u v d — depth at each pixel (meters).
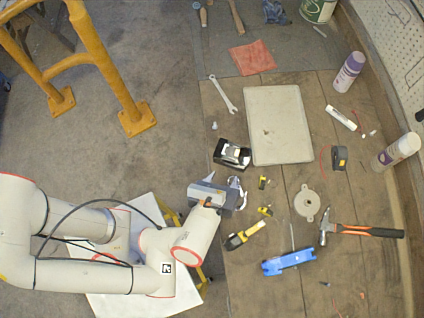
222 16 1.168
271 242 0.875
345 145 0.973
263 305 0.811
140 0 2.418
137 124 1.960
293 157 0.957
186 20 2.306
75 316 1.569
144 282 0.626
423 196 0.821
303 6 1.124
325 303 0.805
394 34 0.803
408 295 0.790
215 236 1.752
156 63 2.159
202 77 1.063
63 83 2.131
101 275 0.565
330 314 0.791
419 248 0.789
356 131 0.990
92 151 1.936
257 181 0.937
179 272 0.983
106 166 1.900
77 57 1.726
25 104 2.083
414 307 0.772
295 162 0.933
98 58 1.242
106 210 0.818
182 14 2.332
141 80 2.111
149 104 2.043
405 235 0.863
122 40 2.252
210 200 0.673
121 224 0.842
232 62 1.084
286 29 1.143
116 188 1.852
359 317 0.780
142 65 2.157
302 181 0.935
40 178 1.876
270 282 0.835
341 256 0.853
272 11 1.113
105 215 0.801
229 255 0.865
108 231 0.786
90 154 1.929
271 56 1.082
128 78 2.121
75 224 0.654
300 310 0.802
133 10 2.373
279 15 1.110
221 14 1.172
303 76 1.064
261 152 0.964
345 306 0.797
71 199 1.828
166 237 0.674
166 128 1.981
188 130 1.974
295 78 1.060
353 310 0.790
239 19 1.109
